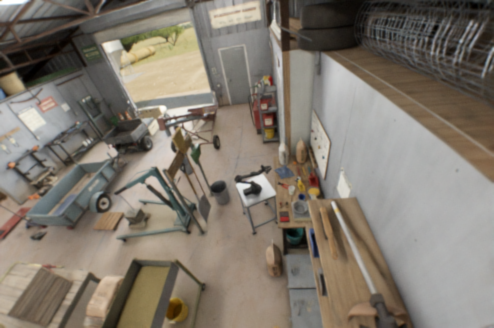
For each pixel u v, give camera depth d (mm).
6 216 4331
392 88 978
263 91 4123
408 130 767
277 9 5428
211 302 2365
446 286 604
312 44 1876
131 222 3345
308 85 2400
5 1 2741
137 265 1989
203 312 2288
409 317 798
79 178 4319
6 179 4301
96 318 2134
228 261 2755
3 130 4301
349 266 1020
